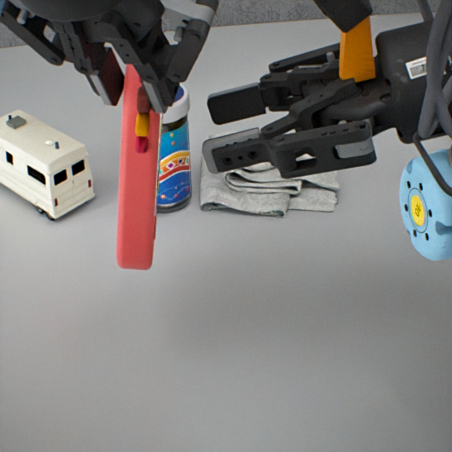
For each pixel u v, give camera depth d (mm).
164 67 531
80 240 795
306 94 600
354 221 809
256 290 738
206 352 683
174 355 681
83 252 781
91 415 634
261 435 618
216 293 737
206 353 683
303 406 638
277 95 637
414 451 602
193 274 756
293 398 645
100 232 804
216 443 613
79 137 932
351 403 639
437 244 514
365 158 546
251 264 765
